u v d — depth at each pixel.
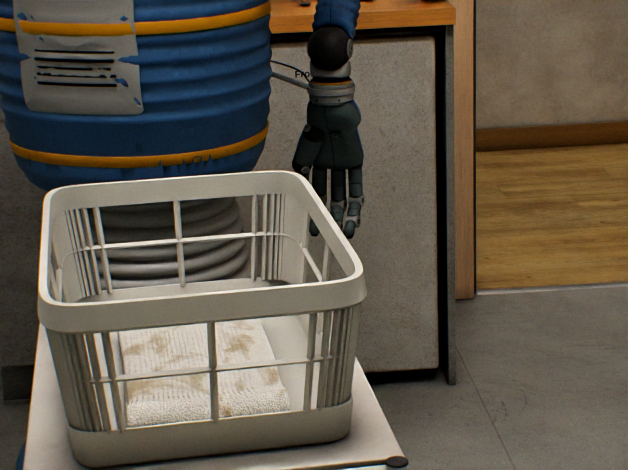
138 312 1.570
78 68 2.303
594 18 5.568
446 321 3.386
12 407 3.382
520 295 4.012
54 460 1.673
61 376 1.615
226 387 1.797
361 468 1.631
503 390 3.373
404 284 3.333
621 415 3.220
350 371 1.671
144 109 2.316
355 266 1.659
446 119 3.221
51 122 2.358
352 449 1.670
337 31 2.611
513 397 3.332
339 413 1.673
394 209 3.277
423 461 3.025
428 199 3.277
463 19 3.766
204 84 2.335
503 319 3.831
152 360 1.892
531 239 4.518
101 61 2.286
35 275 3.247
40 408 1.820
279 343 1.996
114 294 2.106
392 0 3.279
